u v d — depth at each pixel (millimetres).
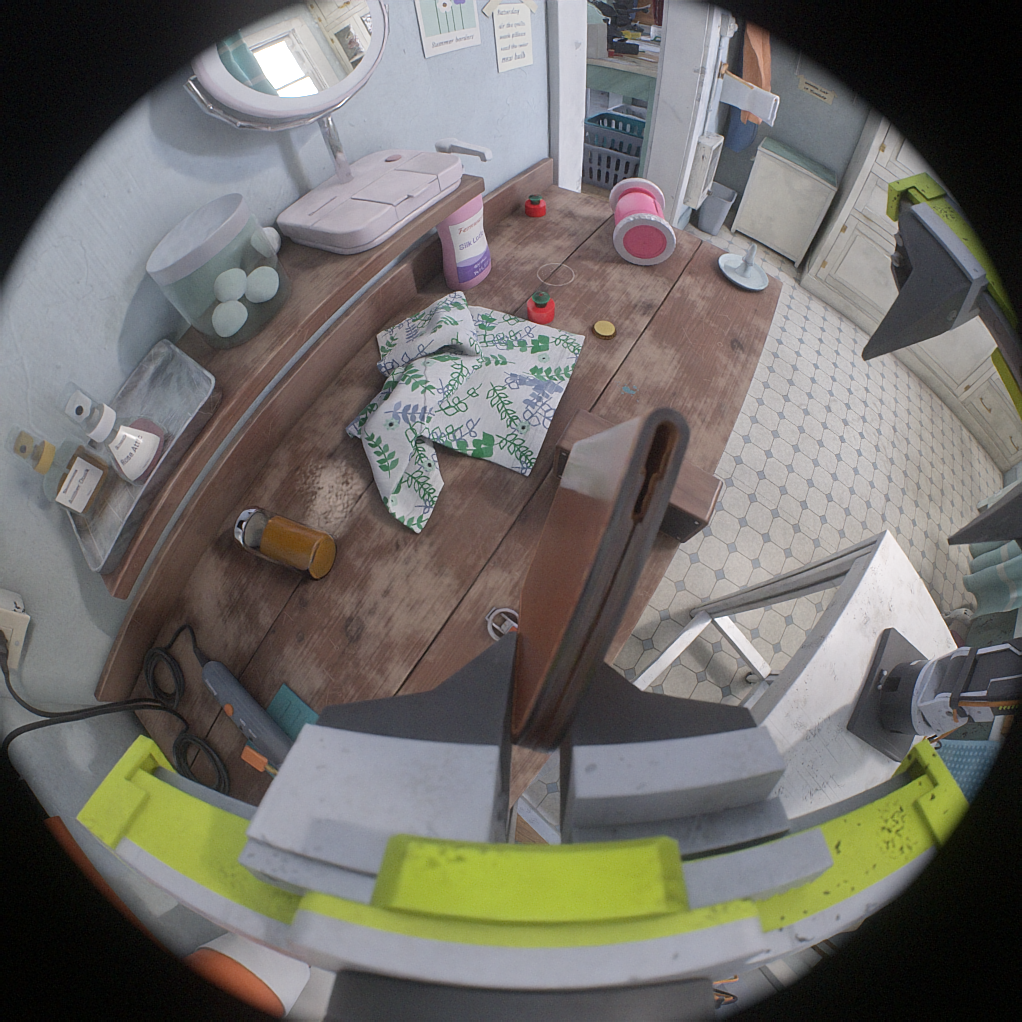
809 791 324
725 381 454
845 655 371
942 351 1169
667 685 1118
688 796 54
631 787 55
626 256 514
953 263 61
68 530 246
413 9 187
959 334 1009
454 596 397
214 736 359
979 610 720
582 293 509
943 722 225
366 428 409
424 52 250
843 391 1392
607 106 2490
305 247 300
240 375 254
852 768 322
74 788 190
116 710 241
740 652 1009
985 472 1205
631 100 1721
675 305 497
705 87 817
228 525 438
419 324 490
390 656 382
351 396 479
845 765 326
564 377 461
